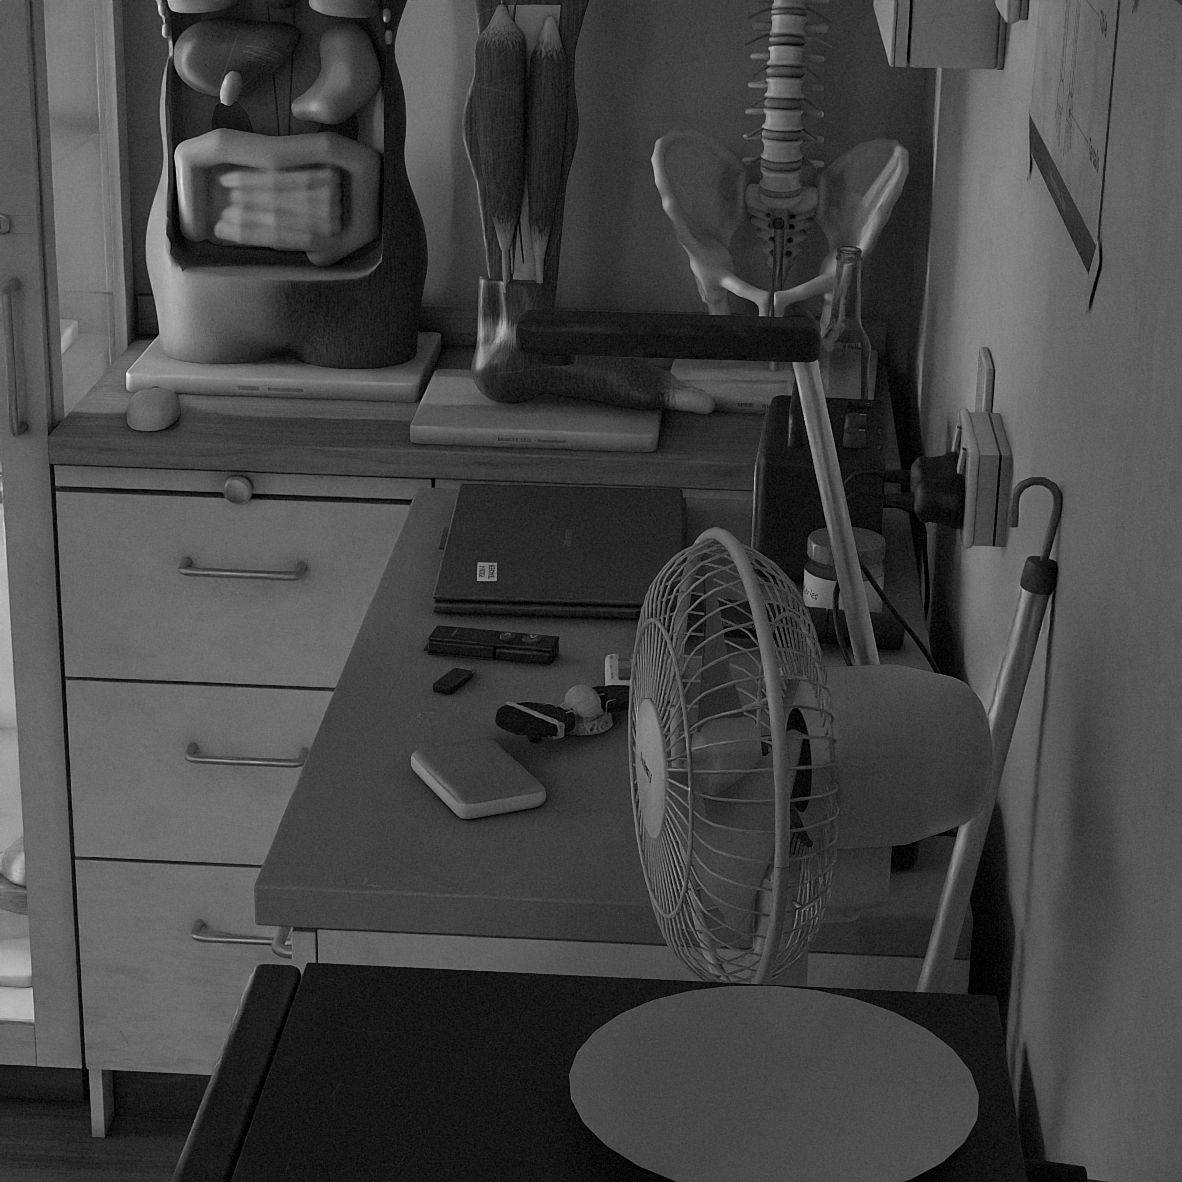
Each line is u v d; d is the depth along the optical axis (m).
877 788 1.456
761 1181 0.897
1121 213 1.454
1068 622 1.611
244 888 3.045
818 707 1.461
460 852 1.906
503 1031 1.014
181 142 3.036
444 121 3.197
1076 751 1.551
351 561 2.898
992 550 2.099
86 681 2.969
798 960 1.528
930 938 1.777
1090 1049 1.444
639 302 3.257
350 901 1.851
